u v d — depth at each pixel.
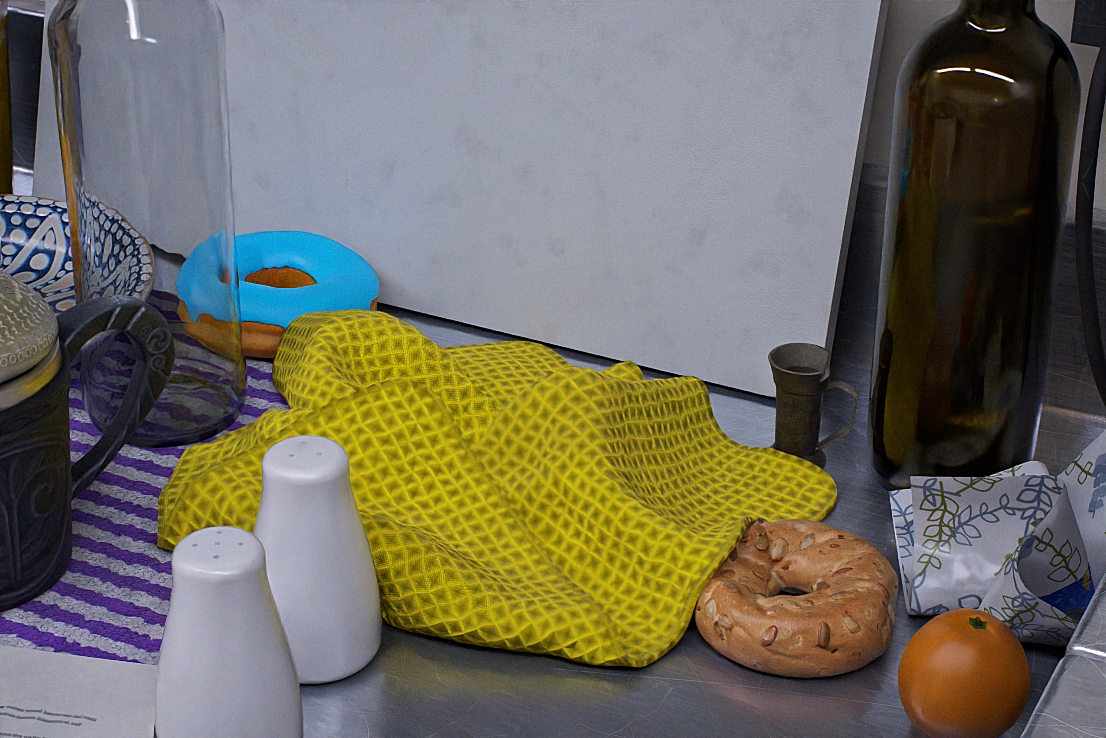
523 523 0.959
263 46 1.187
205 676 0.822
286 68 1.183
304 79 1.180
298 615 0.885
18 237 1.210
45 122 1.253
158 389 0.992
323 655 0.893
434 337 1.159
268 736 0.836
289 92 1.185
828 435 1.077
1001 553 0.937
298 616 0.885
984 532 0.940
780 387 1.029
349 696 0.896
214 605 0.814
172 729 0.836
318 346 1.026
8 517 0.914
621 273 1.124
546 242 1.138
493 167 1.143
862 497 1.029
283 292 1.114
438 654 0.921
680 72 1.092
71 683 0.894
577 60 1.114
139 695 0.885
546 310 1.145
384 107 1.163
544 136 1.128
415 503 0.961
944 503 0.943
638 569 0.944
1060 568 0.915
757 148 1.083
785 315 1.092
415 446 0.973
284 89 1.186
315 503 0.872
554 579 0.938
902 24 1.091
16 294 0.901
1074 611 0.939
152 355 0.983
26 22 1.282
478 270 1.157
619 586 0.947
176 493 1.008
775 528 0.954
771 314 1.094
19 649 0.913
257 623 0.823
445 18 1.140
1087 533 0.970
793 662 0.900
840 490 1.034
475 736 0.875
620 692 0.900
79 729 0.869
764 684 0.906
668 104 1.098
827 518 1.013
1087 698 0.476
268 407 1.086
